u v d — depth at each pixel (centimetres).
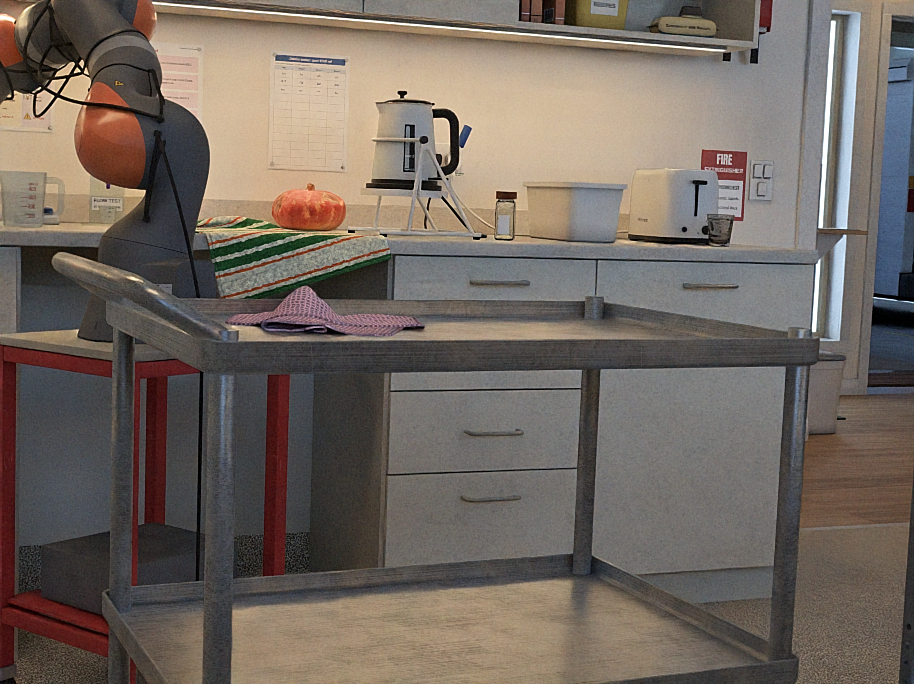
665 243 367.4
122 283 123.4
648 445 348.3
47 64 304.0
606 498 345.7
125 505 165.5
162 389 295.5
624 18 374.5
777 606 152.0
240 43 362.8
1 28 311.6
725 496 357.7
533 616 171.7
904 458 594.4
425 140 330.8
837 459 585.8
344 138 375.0
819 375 645.1
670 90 407.7
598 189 349.5
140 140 257.4
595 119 400.3
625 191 406.1
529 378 335.0
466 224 337.2
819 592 380.1
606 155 402.7
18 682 288.7
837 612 361.8
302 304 163.9
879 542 440.7
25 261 347.9
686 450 352.3
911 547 185.7
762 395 358.4
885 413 726.4
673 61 407.1
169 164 261.1
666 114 408.1
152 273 260.1
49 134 348.7
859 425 681.9
